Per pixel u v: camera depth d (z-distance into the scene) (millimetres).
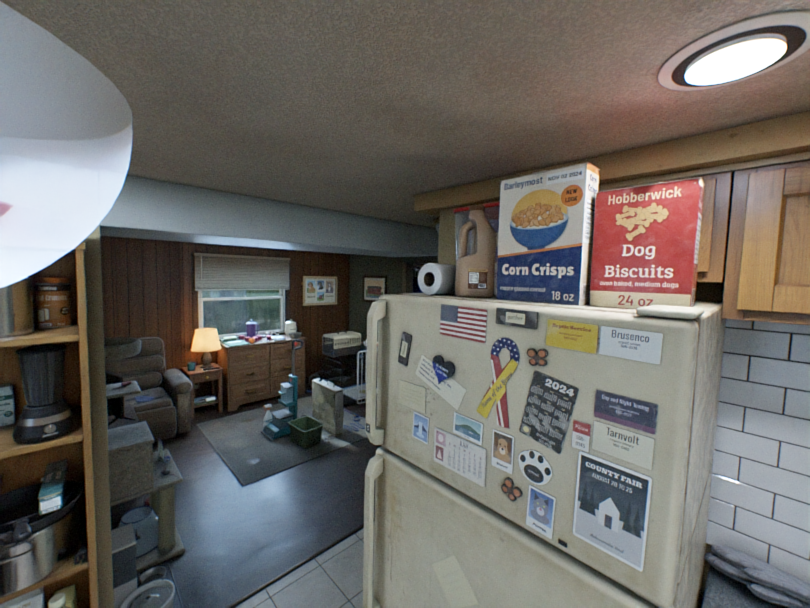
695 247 599
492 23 481
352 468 3128
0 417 1071
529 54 545
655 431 527
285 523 2421
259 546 2212
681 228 606
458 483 808
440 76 611
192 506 2573
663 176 914
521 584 698
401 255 2634
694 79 582
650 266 639
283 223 1724
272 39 525
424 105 716
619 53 538
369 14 470
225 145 969
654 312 528
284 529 2364
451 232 1425
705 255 853
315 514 2519
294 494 2741
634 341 542
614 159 952
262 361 4564
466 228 934
